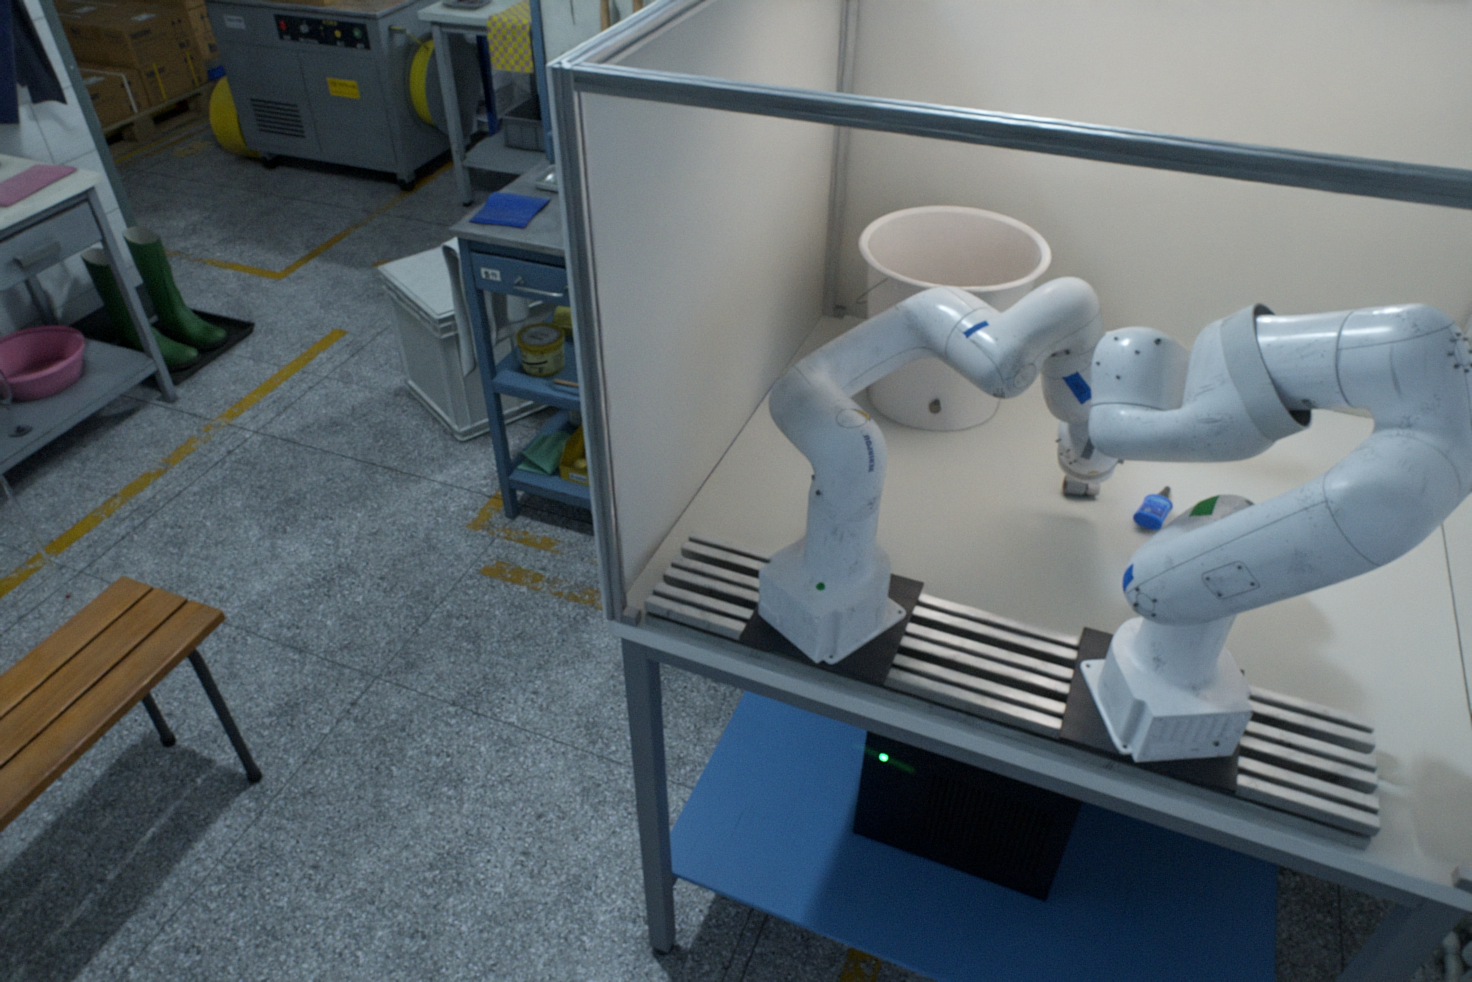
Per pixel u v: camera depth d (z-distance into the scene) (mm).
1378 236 1488
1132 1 1443
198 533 2820
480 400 3084
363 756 2239
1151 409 952
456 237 2452
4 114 2961
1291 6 1372
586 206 984
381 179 4680
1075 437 1286
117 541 2801
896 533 1456
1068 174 1615
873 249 1625
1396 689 1222
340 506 2896
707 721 2293
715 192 1316
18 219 2685
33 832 2109
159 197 4584
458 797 2154
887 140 1702
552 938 1914
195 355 3466
